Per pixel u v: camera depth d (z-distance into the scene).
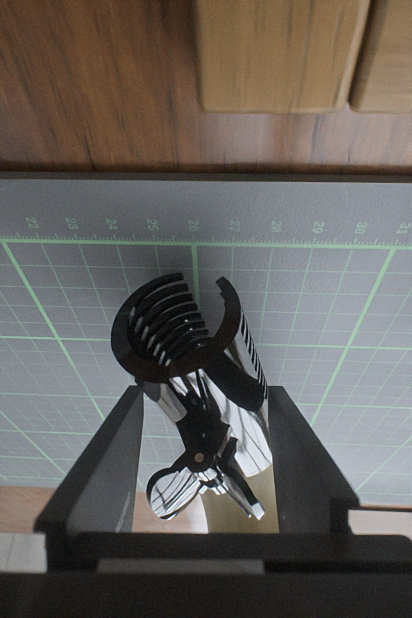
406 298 0.133
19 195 0.107
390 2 0.060
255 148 0.097
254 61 0.067
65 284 0.135
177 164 0.102
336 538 0.070
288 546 0.068
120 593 0.053
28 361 0.179
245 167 0.101
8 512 0.477
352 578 0.055
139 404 0.135
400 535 0.071
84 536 0.070
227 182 0.101
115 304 0.143
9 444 0.270
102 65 0.084
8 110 0.093
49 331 0.159
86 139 0.097
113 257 0.124
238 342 0.111
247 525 0.235
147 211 0.109
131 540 0.069
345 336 0.151
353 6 0.061
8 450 0.280
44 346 0.168
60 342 0.165
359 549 0.067
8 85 0.088
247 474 0.174
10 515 0.492
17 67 0.085
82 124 0.094
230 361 0.112
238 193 0.103
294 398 0.195
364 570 0.065
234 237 0.115
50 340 0.164
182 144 0.097
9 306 0.147
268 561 0.065
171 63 0.083
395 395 0.187
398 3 0.060
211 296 0.137
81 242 0.120
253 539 0.070
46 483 0.347
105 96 0.089
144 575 0.056
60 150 0.100
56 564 0.065
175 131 0.095
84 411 0.220
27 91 0.089
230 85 0.070
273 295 0.135
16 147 0.100
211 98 0.072
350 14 0.061
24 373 0.188
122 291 0.137
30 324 0.155
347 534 0.071
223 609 0.050
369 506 0.369
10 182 0.104
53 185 0.104
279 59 0.067
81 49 0.082
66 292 0.139
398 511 0.369
